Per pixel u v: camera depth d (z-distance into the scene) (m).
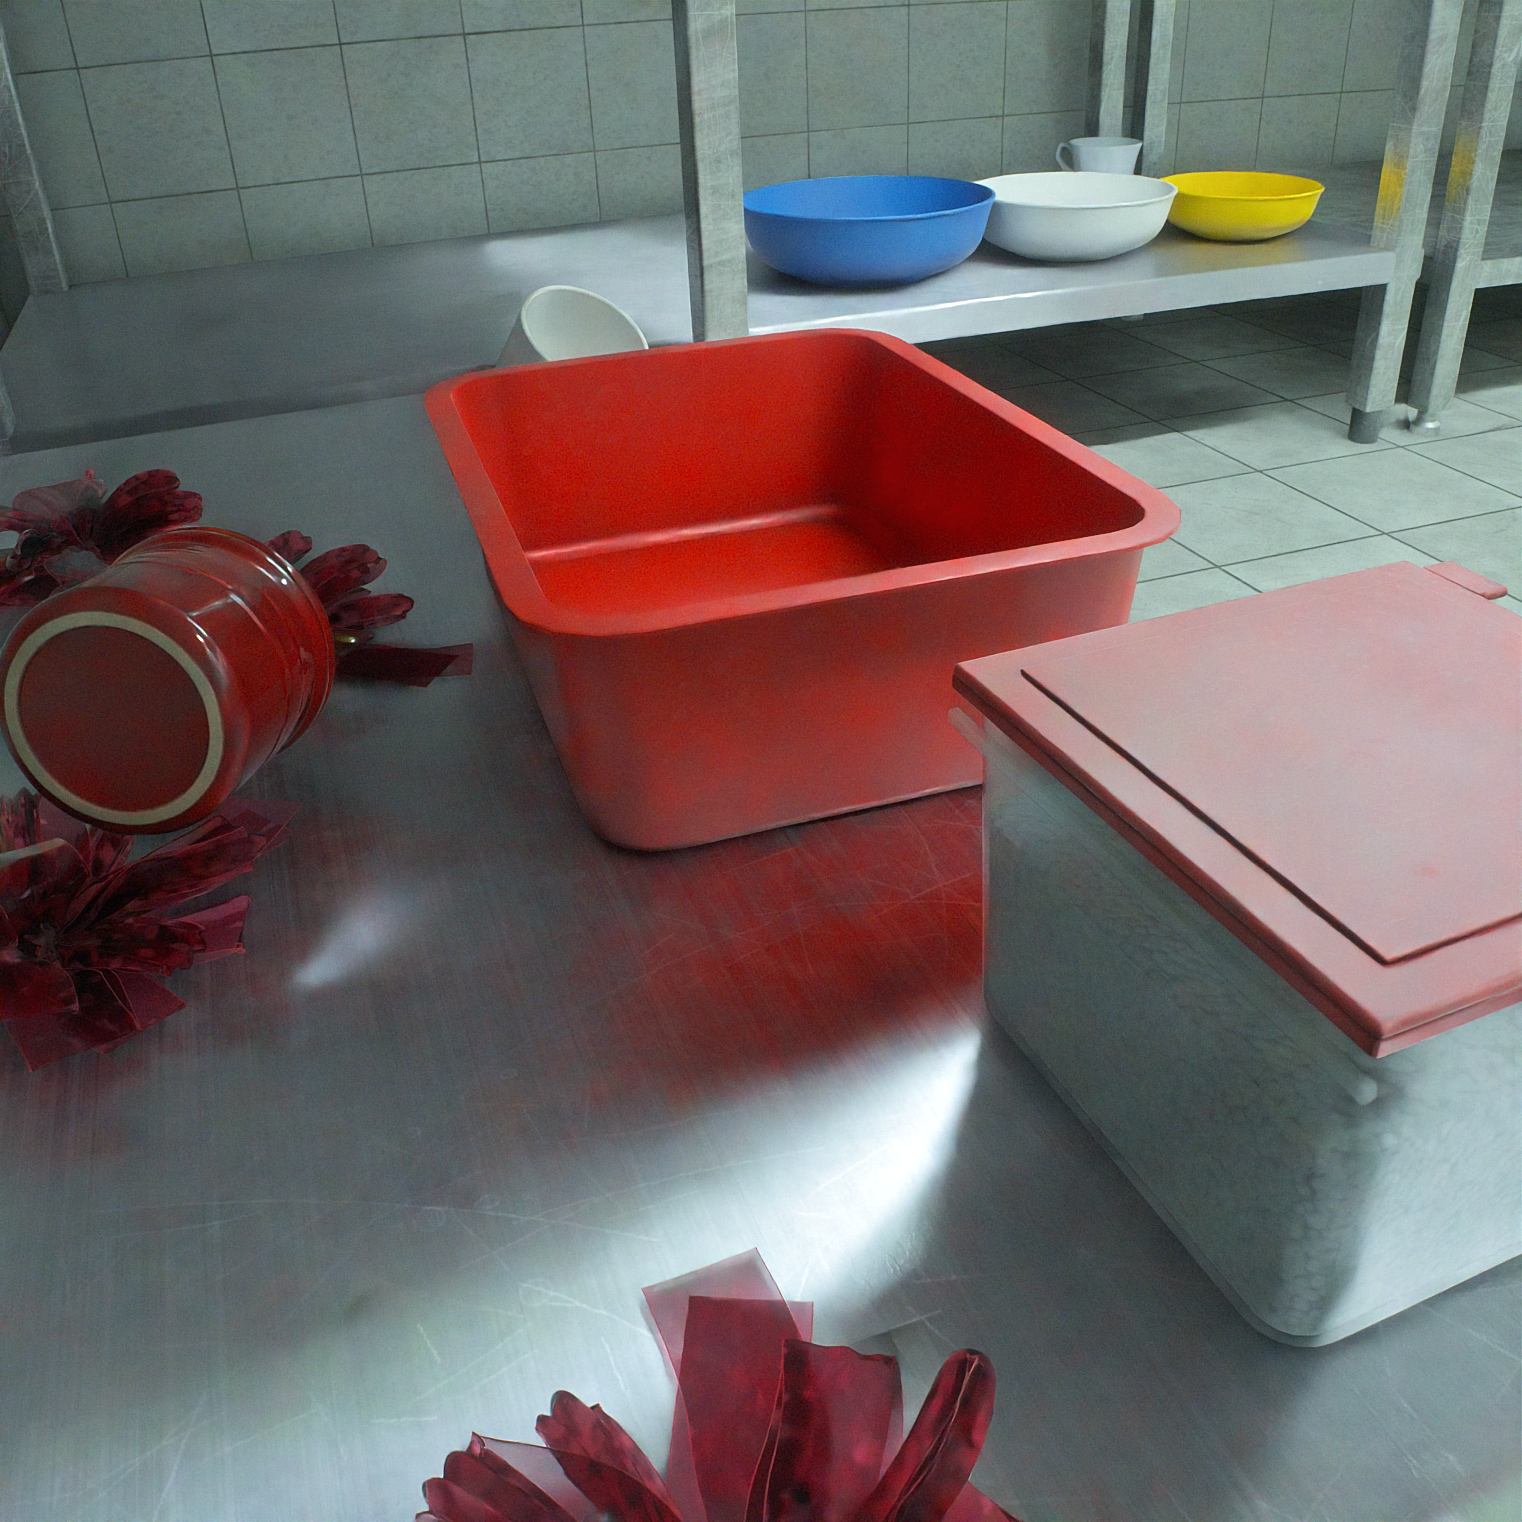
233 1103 0.436
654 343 1.233
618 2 1.700
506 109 1.716
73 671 0.508
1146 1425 0.329
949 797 0.573
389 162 1.699
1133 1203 0.388
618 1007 0.469
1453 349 1.539
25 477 0.988
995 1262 0.373
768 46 1.787
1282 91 2.068
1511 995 0.280
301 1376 0.350
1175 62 1.988
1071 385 1.815
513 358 0.872
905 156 1.920
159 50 1.556
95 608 0.497
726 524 0.827
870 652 0.517
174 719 0.513
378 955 0.498
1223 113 2.053
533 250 1.625
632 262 1.537
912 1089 0.431
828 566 0.776
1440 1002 0.273
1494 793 0.333
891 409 0.773
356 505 0.902
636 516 0.810
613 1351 0.354
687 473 0.809
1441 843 0.316
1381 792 0.335
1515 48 1.378
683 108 1.065
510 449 0.771
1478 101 1.407
